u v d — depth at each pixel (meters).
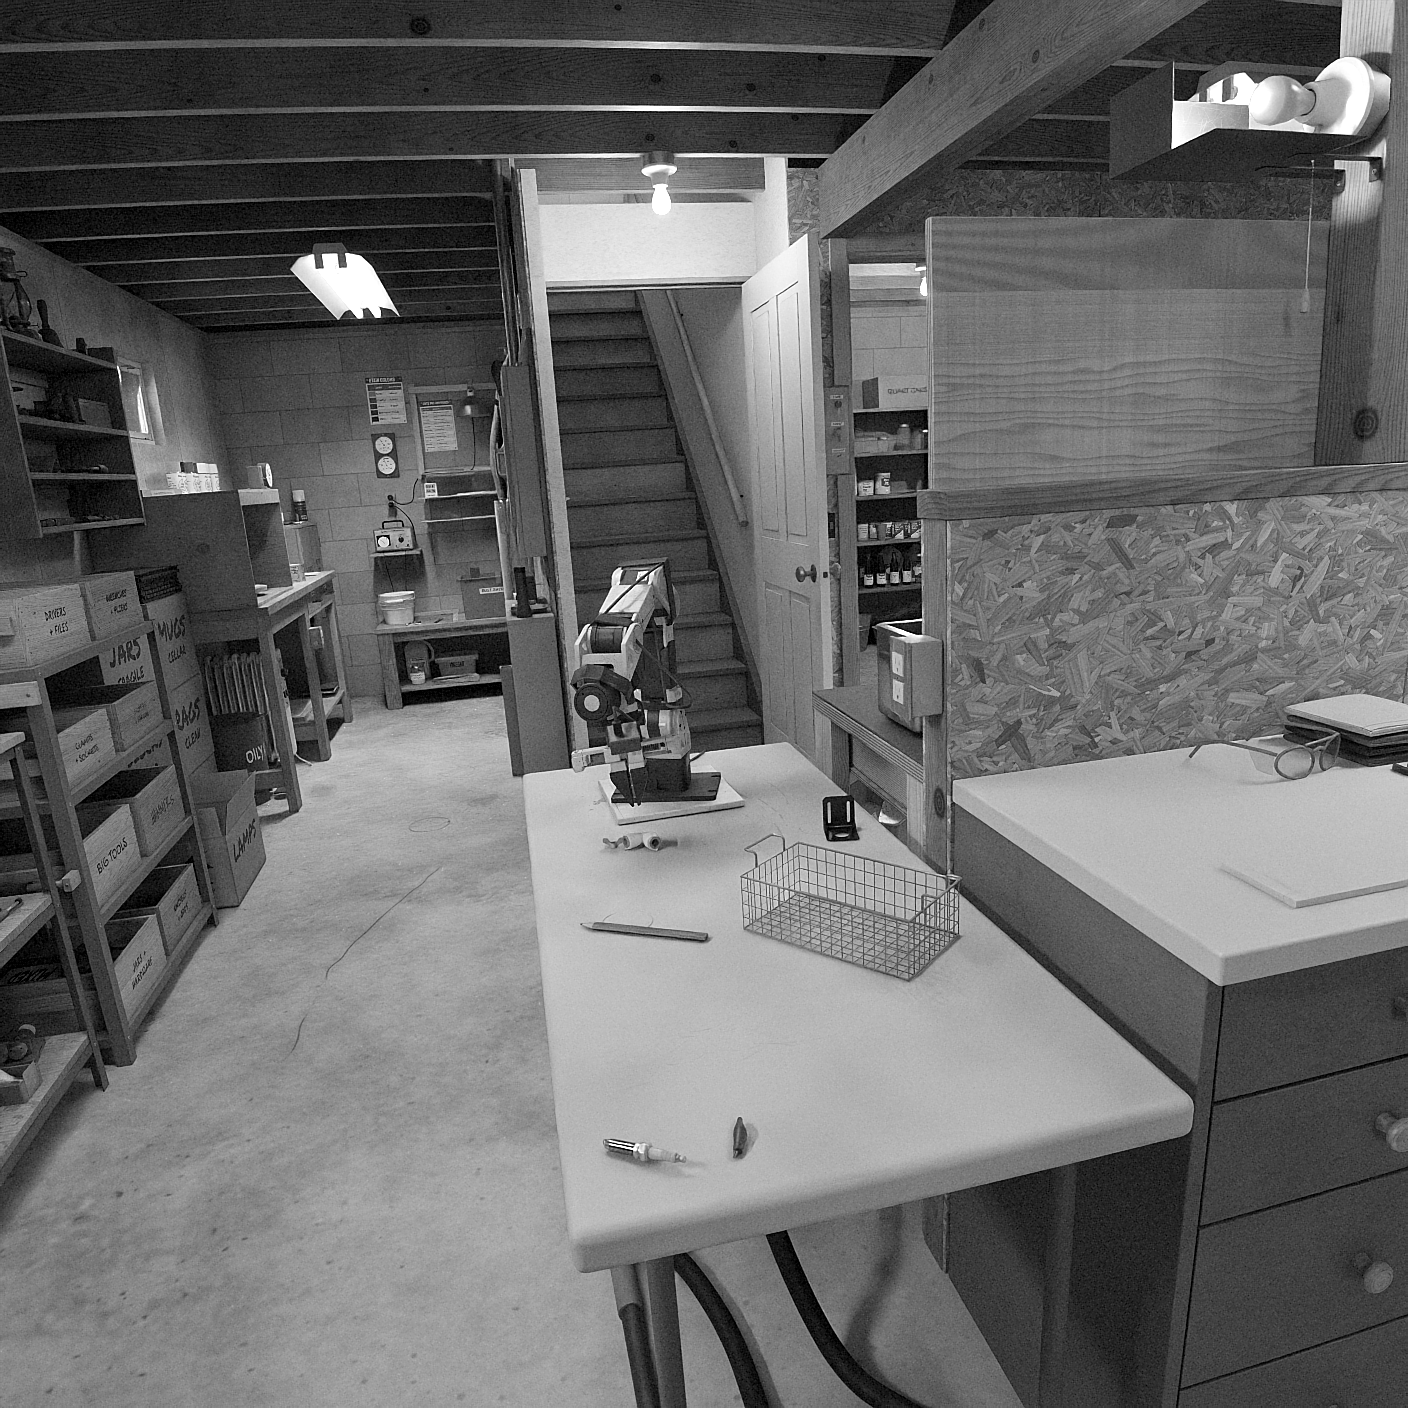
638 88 2.579
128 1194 1.809
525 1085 2.090
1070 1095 0.828
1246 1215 0.927
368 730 5.315
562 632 3.438
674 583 4.768
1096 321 1.297
